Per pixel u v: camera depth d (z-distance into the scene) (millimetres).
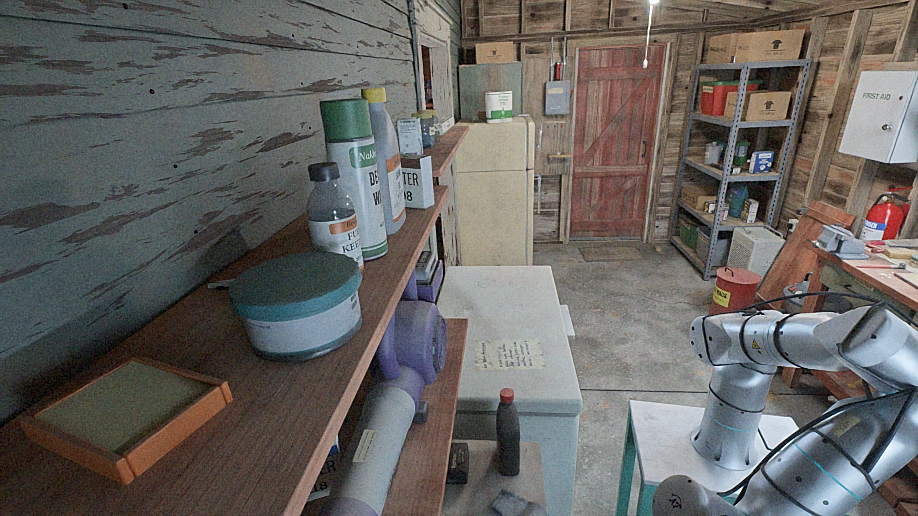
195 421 328
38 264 384
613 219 4728
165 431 306
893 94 2269
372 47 1351
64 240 408
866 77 2437
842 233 2049
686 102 4203
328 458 660
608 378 2711
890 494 1857
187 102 557
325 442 319
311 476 296
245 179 691
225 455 305
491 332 1720
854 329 650
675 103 4232
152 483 286
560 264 4332
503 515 1061
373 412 709
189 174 559
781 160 3462
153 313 506
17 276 367
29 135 380
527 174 3401
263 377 384
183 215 555
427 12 2179
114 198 452
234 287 408
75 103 413
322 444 314
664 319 3302
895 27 2544
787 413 2368
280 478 284
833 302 2580
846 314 688
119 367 377
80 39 426
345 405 359
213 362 409
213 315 494
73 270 413
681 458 1166
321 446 312
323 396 356
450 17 3392
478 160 3388
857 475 620
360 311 462
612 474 2072
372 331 445
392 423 696
